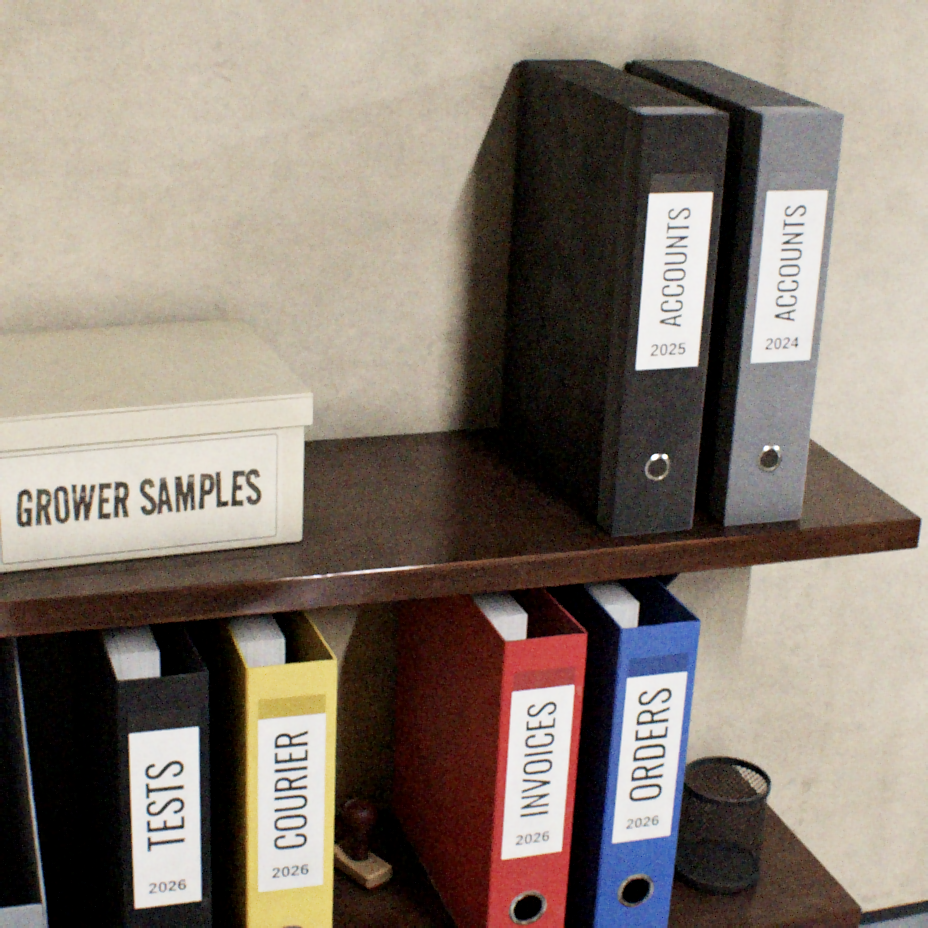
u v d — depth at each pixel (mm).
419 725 1694
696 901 1683
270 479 1416
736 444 1491
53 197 1511
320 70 1547
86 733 1571
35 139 1491
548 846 1539
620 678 1505
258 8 1513
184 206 1549
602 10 1608
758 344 1466
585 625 1565
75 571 1372
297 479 1424
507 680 1471
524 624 1538
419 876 1703
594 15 1607
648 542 1476
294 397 1396
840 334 1796
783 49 1675
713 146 1396
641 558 1475
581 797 1598
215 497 1404
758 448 1499
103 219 1531
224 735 1508
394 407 1673
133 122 1512
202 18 1501
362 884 1677
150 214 1542
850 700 1954
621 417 1449
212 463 1394
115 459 1364
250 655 1468
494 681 1487
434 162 1606
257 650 1469
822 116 1416
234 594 1373
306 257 1599
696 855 1693
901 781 2017
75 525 1370
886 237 1776
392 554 1431
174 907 1445
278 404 1393
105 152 1513
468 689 1552
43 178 1503
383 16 1548
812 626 1904
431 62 1575
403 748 1749
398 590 1415
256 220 1574
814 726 1950
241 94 1533
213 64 1517
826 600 1899
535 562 1445
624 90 1465
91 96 1493
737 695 1903
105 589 1346
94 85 1491
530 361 1617
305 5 1524
